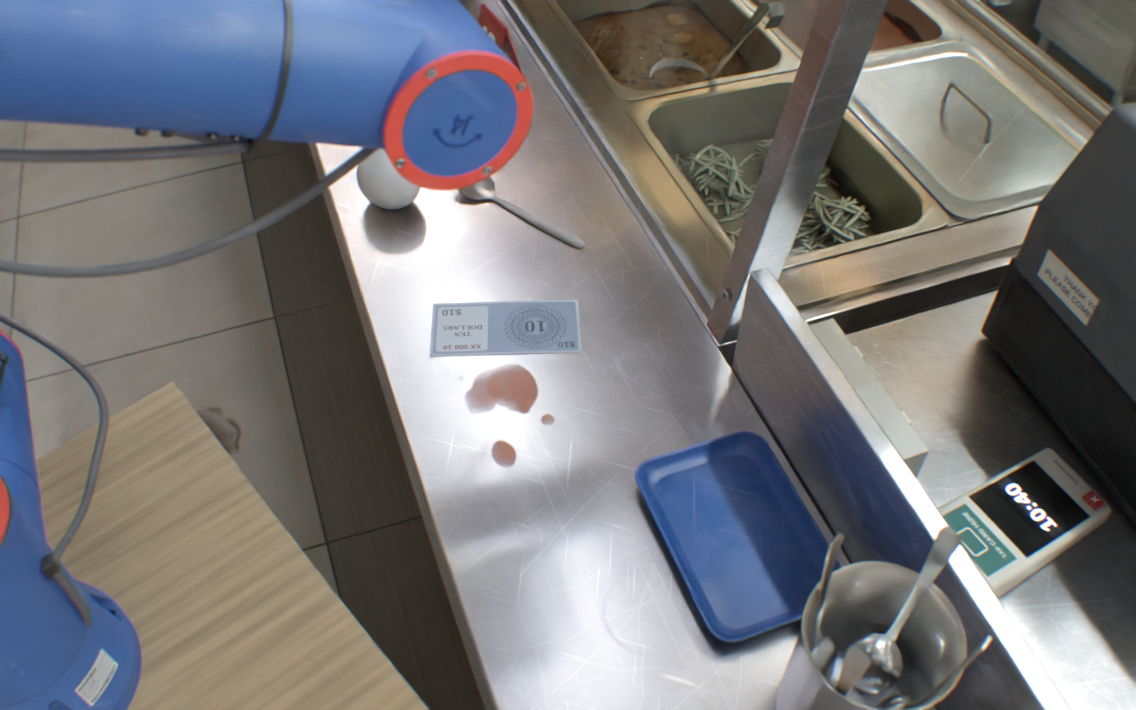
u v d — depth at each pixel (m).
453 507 0.814
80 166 2.546
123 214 2.405
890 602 0.654
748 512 0.802
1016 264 0.849
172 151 0.467
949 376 0.904
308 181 2.476
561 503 0.816
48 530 0.814
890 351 0.926
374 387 2.015
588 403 0.888
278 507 1.820
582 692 0.705
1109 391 0.778
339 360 2.066
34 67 0.384
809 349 0.767
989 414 0.873
